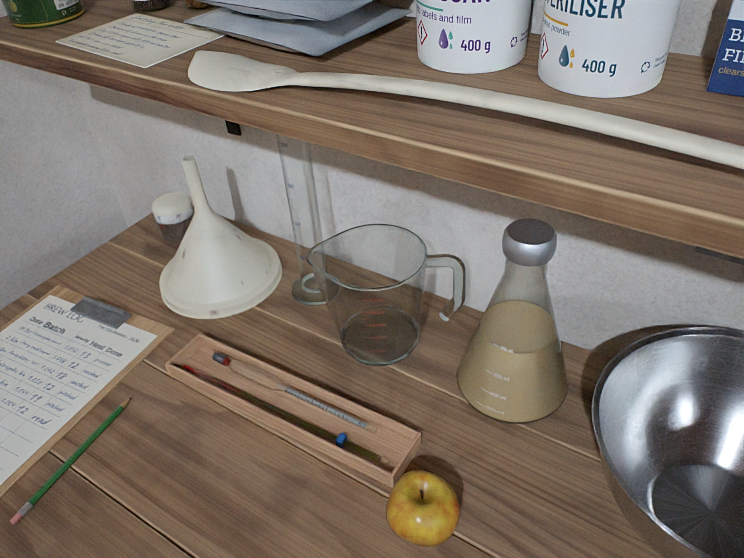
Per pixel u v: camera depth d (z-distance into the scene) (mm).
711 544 565
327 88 501
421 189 771
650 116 429
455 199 750
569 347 765
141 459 676
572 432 669
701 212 340
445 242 801
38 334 835
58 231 1149
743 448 618
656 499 602
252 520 613
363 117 456
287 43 545
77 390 753
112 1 744
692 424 635
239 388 741
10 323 858
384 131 436
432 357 766
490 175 402
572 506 604
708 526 578
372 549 583
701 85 463
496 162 395
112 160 1157
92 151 1156
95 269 949
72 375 773
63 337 827
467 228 766
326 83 473
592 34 429
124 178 1171
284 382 744
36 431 708
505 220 726
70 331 836
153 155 1068
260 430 697
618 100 451
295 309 850
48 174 1097
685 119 422
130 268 945
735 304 626
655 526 472
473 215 749
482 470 640
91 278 932
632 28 421
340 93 492
